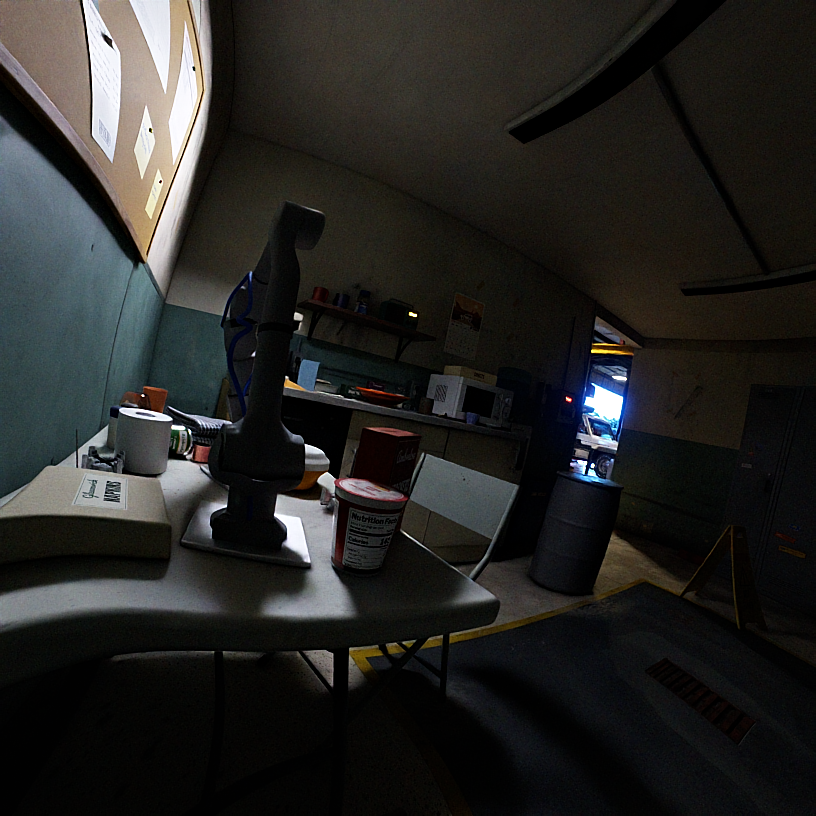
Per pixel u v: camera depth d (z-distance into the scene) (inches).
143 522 13.14
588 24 41.59
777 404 104.19
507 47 45.39
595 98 47.49
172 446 29.16
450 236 109.31
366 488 18.84
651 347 167.19
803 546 95.61
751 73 45.03
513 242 116.64
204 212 76.48
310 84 59.01
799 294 89.13
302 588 15.38
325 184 89.52
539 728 39.00
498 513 42.02
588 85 45.93
